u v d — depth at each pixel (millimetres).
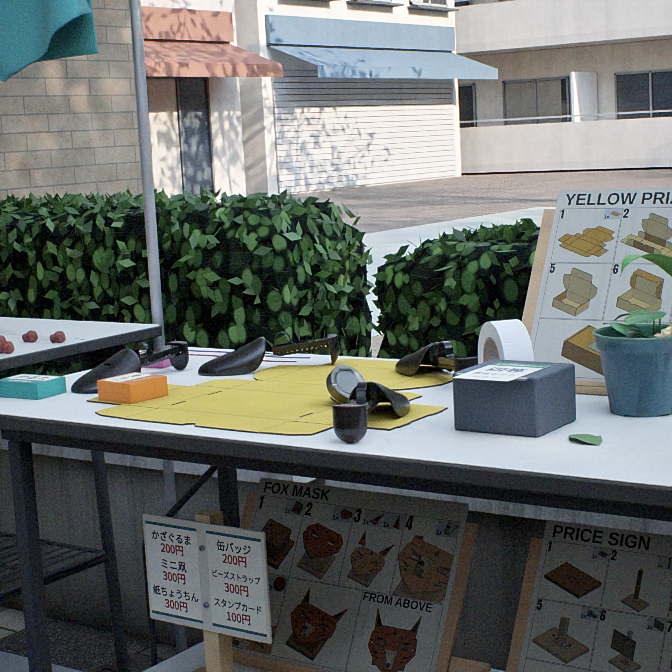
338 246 2890
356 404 1707
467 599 2502
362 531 2239
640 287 1933
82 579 3100
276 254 2756
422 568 2155
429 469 1580
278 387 2083
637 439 1629
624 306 1936
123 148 5516
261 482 2385
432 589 2133
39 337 2515
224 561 2032
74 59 5276
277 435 1759
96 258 3002
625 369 1738
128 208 3121
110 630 3071
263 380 2153
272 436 1754
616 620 1927
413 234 14680
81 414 1968
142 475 2939
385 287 2610
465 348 2492
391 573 2182
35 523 2094
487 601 2478
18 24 2654
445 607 2110
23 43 2654
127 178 5542
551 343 1980
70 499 3083
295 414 1872
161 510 2922
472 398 1708
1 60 2688
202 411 1928
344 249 2933
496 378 1658
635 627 1909
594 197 2024
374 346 7038
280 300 2759
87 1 2619
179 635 2738
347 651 2177
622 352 1730
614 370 1751
